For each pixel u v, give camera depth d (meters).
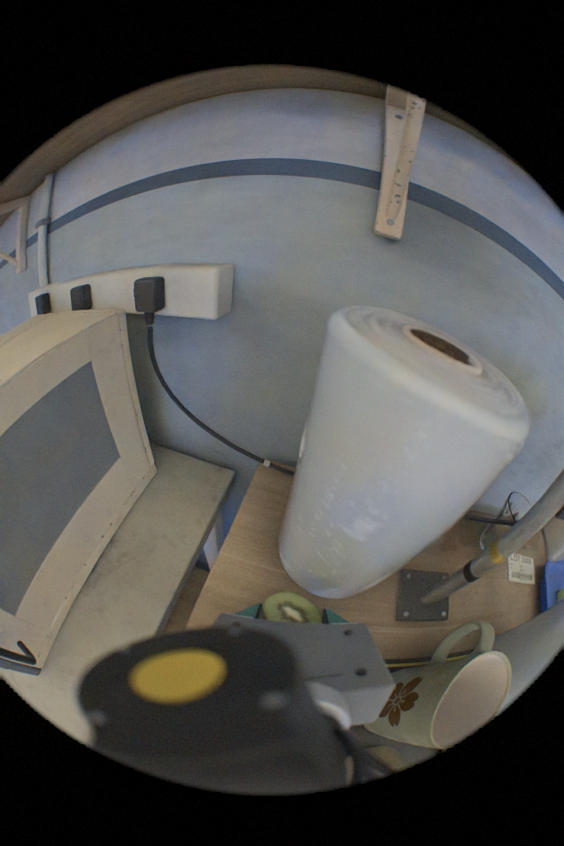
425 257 0.184
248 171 0.170
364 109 0.074
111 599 0.233
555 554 0.081
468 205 0.120
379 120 0.082
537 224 0.075
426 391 0.085
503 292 0.163
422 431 0.092
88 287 0.250
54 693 0.078
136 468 0.334
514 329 0.181
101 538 0.271
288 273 0.242
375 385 0.101
